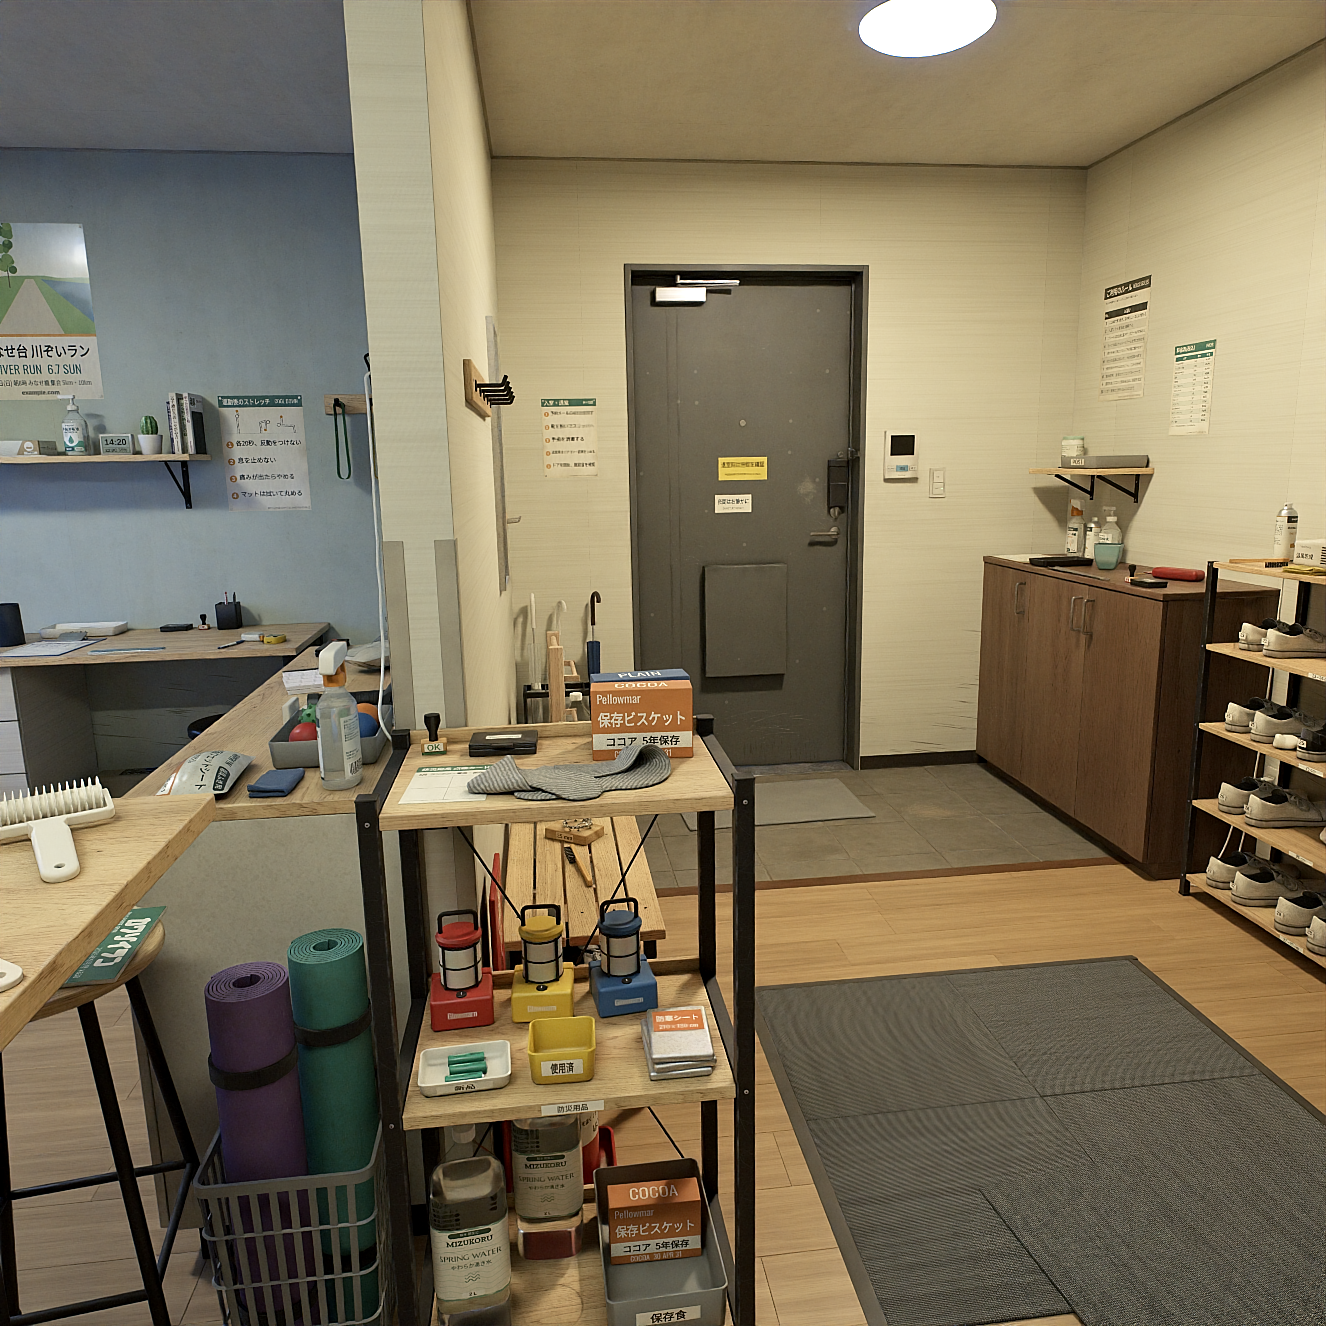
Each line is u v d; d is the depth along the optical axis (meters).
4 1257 1.511
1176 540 3.425
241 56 2.681
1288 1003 2.383
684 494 4.030
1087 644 3.315
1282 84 2.859
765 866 3.242
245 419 3.654
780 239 3.773
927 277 3.870
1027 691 3.744
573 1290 1.473
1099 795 3.281
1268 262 2.943
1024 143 3.557
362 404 3.682
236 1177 1.368
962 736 4.259
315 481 3.727
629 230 3.699
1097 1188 1.780
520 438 3.792
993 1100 2.037
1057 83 2.987
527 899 2.055
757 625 4.111
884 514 4.029
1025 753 3.781
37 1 2.346
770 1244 1.681
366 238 1.347
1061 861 3.235
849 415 4.039
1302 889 2.731
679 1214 1.508
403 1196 1.271
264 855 1.542
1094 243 3.845
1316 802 2.726
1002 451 4.042
